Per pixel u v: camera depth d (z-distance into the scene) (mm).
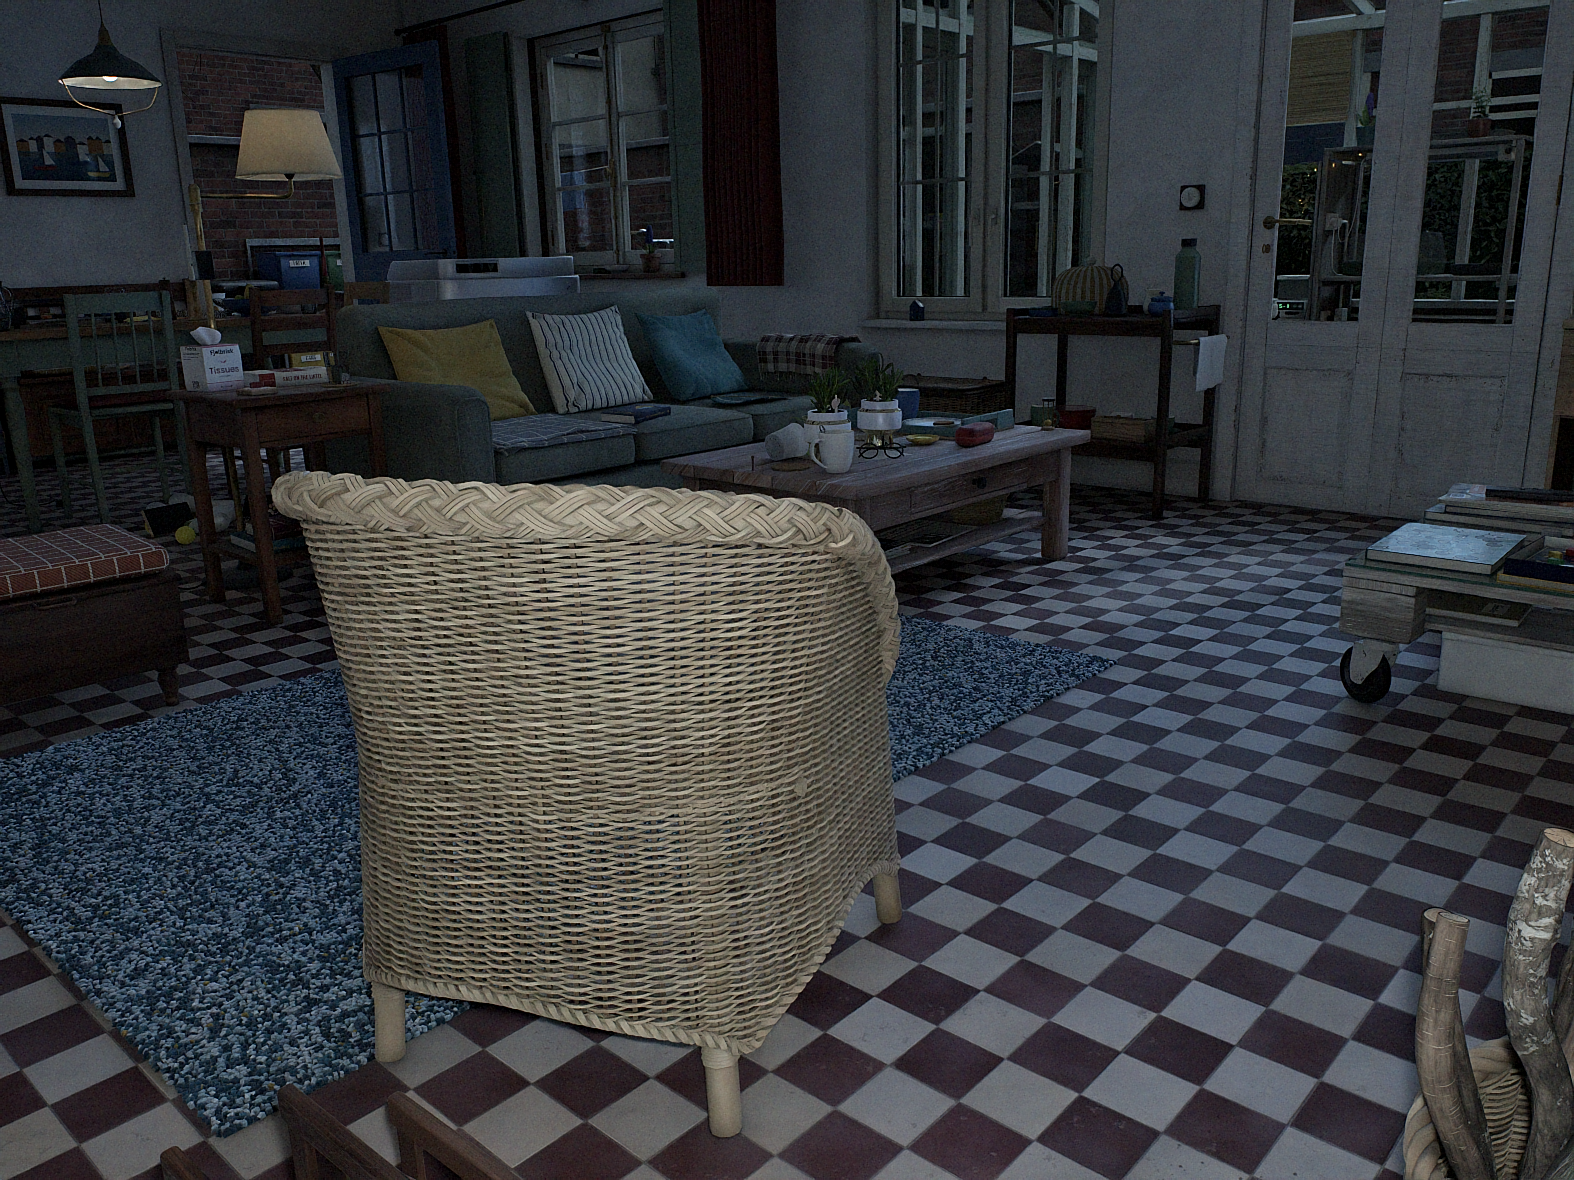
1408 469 4180
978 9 4974
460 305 4177
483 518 1088
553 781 1217
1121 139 4619
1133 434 4390
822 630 1304
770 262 5690
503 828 1247
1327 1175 1253
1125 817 2064
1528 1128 921
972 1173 1271
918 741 2394
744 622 1194
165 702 2706
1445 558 2380
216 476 5784
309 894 1864
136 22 6462
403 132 7061
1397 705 2533
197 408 3357
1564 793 2106
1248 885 1833
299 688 2787
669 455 4026
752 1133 1339
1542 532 2631
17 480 5830
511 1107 1389
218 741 2479
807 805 1340
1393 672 2728
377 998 1440
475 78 7068
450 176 7228
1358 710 2510
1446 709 2502
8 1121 1381
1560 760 2241
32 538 2716
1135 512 4463
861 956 1674
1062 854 1945
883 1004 1565
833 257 5670
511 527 1093
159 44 6563
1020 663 2832
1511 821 2010
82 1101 1413
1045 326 4501
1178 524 4251
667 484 4031
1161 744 2365
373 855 1365
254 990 1614
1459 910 1746
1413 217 4004
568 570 1120
